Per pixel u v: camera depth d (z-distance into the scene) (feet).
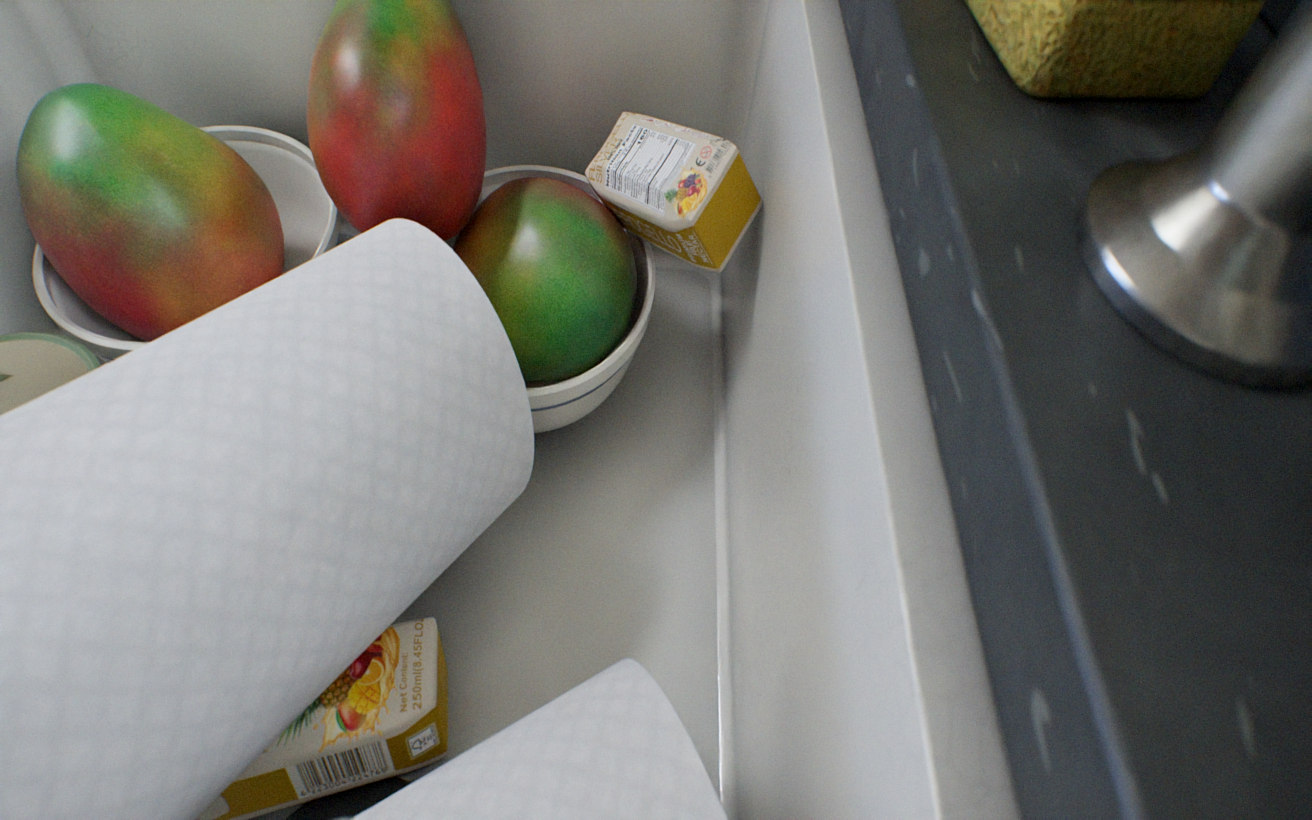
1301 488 0.426
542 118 1.391
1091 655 0.357
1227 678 0.356
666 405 1.401
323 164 1.037
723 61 1.304
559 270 1.127
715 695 1.110
